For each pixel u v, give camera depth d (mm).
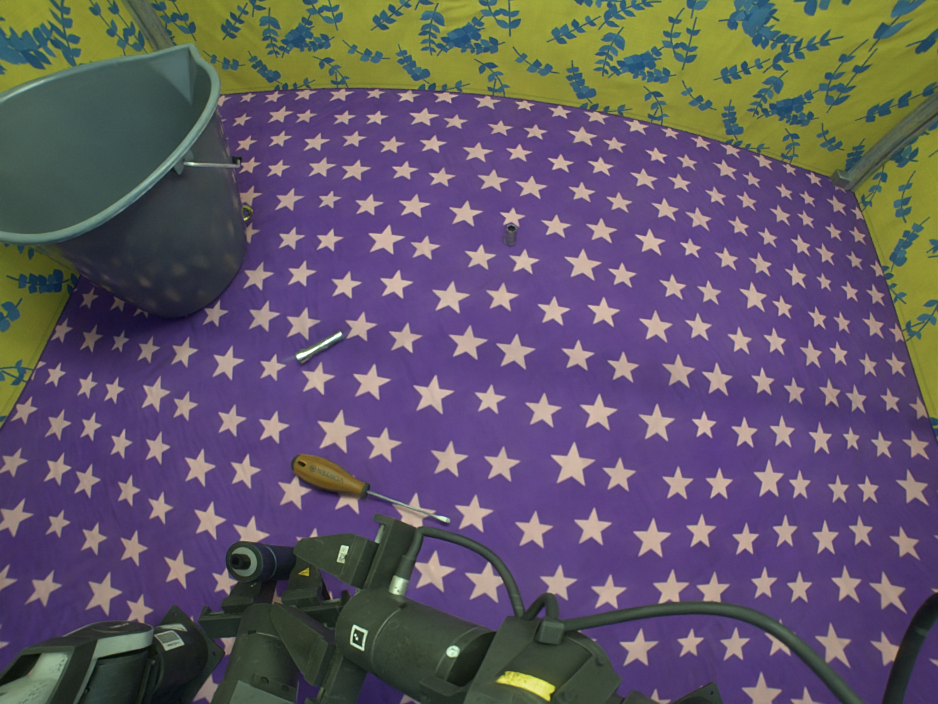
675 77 692
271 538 507
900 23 542
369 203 698
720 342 618
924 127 631
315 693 434
